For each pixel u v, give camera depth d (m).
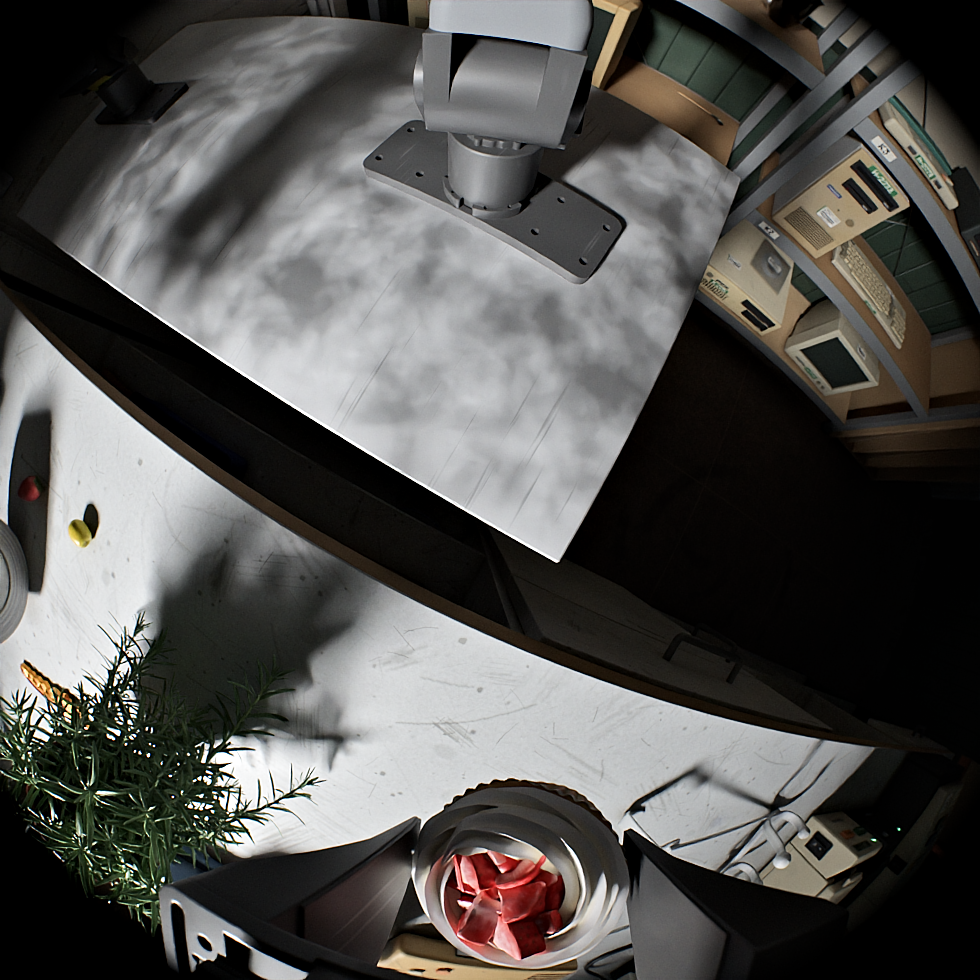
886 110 0.236
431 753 0.224
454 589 0.584
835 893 0.149
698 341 1.220
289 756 0.213
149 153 0.198
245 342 0.220
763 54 0.412
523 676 0.230
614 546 1.191
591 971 0.241
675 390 1.210
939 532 1.318
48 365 0.185
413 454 0.232
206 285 0.214
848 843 0.194
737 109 0.628
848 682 1.359
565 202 0.231
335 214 0.224
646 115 0.249
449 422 0.234
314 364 0.225
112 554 0.198
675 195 0.251
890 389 0.993
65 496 0.191
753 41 0.272
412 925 0.222
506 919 0.052
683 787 0.246
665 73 0.637
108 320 0.498
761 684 0.451
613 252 0.244
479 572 0.573
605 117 0.244
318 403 0.226
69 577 0.191
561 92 0.105
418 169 0.220
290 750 0.214
